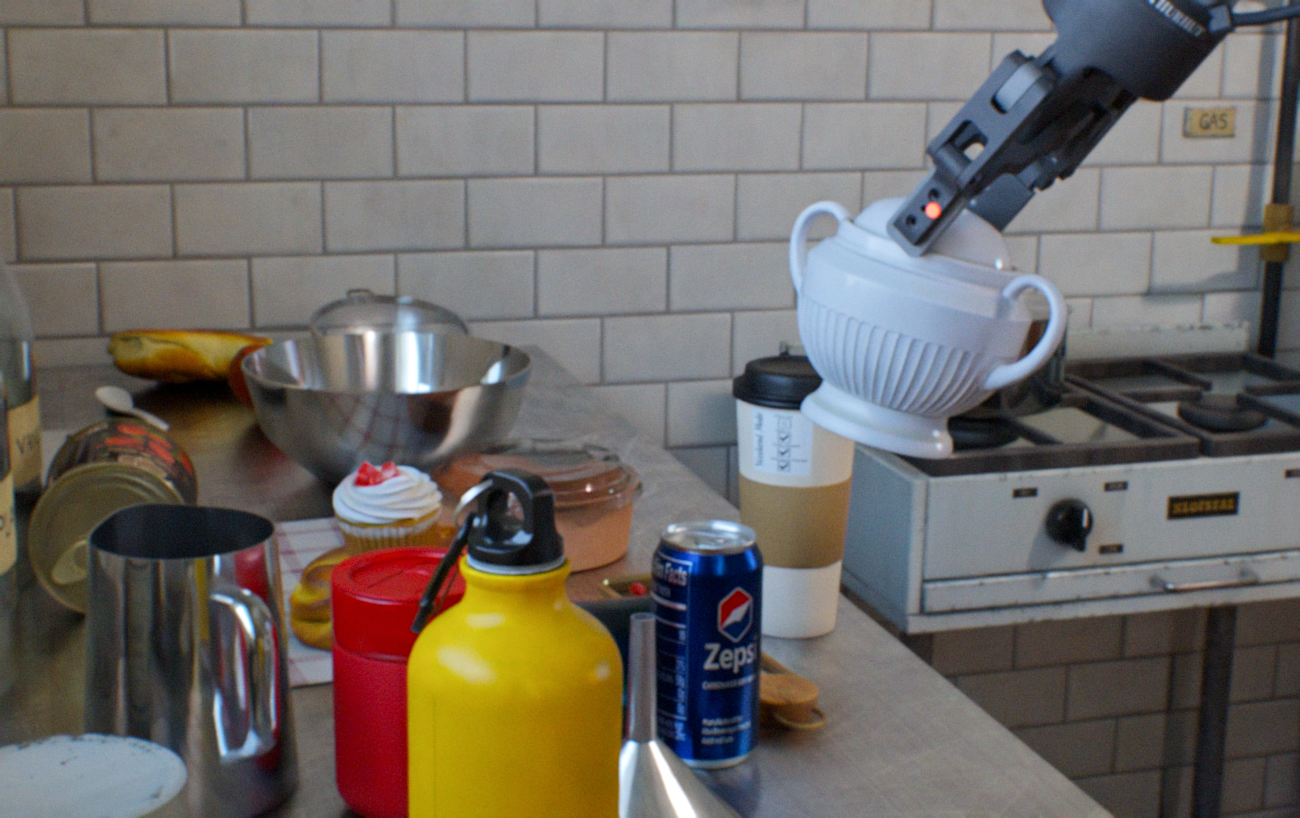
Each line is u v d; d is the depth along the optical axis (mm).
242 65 1978
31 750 762
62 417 1761
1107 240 2321
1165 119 2309
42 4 1909
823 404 940
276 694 920
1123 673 2465
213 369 1860
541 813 643
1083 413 2268
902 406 920
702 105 2134
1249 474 1904
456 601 935
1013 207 953
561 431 1744
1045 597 1861
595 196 2120
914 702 1134
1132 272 2341
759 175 2172
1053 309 893
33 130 1932
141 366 1835
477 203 2082
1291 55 2294
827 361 923
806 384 1192
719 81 2133
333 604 952
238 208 2008
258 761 966
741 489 1233
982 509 1823
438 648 647
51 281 1969
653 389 2190
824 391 946
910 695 1144
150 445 1296
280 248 2030
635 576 1299
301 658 1180
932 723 1104
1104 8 841
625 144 2117
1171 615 2467
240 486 1551
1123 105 937
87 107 1944
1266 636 2519
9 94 1919
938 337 893
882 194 2220
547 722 636
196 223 1999
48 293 1971
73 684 1137
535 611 647
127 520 1014
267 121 1998
